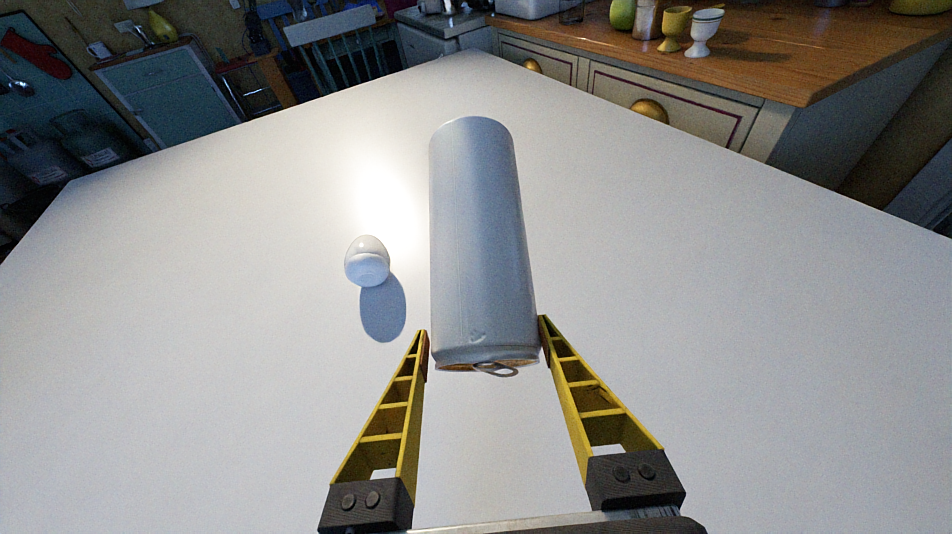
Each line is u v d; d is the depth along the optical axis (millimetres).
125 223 666
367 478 125
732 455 255
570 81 862
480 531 95
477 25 1105
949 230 1245
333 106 933
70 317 495
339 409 331
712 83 553
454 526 97
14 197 2342
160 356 415
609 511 95
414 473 121
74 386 405
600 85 778
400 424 137
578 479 260
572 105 697
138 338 443
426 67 1036
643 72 668
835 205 403
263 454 313
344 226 538
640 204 460
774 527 225
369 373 352
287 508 279
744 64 534
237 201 652
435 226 182
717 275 364
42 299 537
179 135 2565
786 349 301
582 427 112
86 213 726
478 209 171
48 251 640
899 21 548
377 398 332
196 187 724
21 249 663
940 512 217
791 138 531
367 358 365
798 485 237
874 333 298
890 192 738
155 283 517
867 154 744
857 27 558
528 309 160
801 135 540
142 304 488
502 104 758
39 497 320
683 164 504
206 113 2556
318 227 548
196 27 2455
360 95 958
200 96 2480
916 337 290
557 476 264
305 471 297
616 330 340
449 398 320
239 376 376
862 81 520
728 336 317
